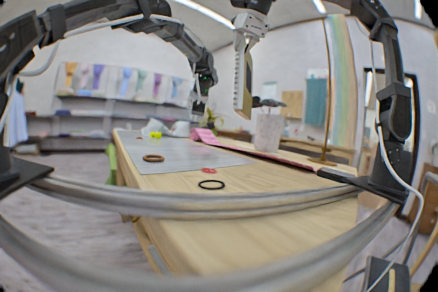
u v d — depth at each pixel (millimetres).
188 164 324
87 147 2689
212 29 2894
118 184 955
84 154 2550
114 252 689
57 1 852
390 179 142
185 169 287
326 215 145
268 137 635
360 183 189
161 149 450
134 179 217
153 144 521
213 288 50
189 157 391
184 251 93
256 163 410
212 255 92
